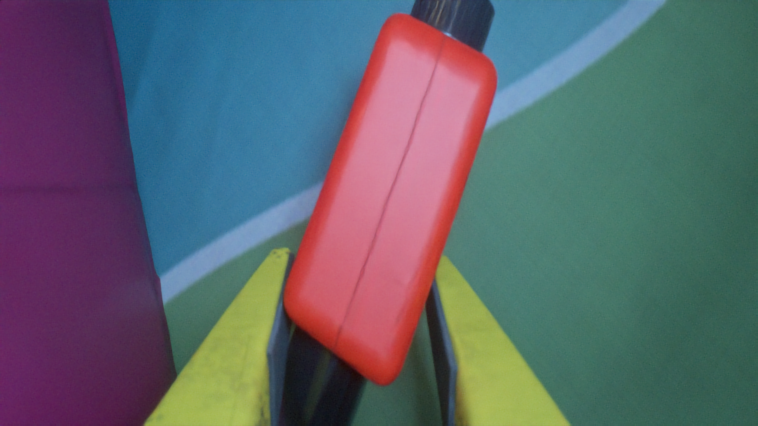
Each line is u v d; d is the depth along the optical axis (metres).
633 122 0.228
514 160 0.237
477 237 0.233
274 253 0.127
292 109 0.267
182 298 0.260
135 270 0.240
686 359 0.203
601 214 0.223
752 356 0.197
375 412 0.228
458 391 0.087
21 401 0.148
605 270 0.218
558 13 0.246
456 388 0.089
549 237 0.226
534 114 0.239
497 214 0.233
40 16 0.231
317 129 0.262
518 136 0.238
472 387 0.083
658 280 0.212
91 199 0.226
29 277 0.173
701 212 0.213
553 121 0.236
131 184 0.269
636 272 0.215
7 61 0.198
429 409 0.223
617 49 0.236
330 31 0.272
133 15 0.302
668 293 0.210
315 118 0.264
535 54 0.244
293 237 0.253
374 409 0.228
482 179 0.238
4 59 0.197
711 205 0.213
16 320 0.159
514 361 0.088
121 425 0.188
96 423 0.175
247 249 0.257
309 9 0.277
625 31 0.237
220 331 0.100
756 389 0.194
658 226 0.216
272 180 0.262
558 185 0.230
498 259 0.229
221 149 0.272
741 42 0.223
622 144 0.227
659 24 0.234
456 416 0.088
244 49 0.281
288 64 0.273
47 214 0.194
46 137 0.210
